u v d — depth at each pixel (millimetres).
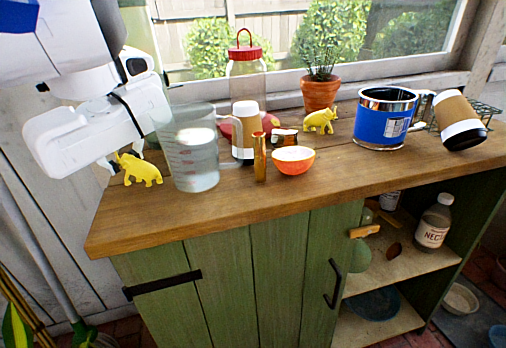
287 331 635
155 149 563
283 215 408
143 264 398
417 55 848
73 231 814
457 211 719
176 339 528
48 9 190
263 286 510
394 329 905
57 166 349
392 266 723
